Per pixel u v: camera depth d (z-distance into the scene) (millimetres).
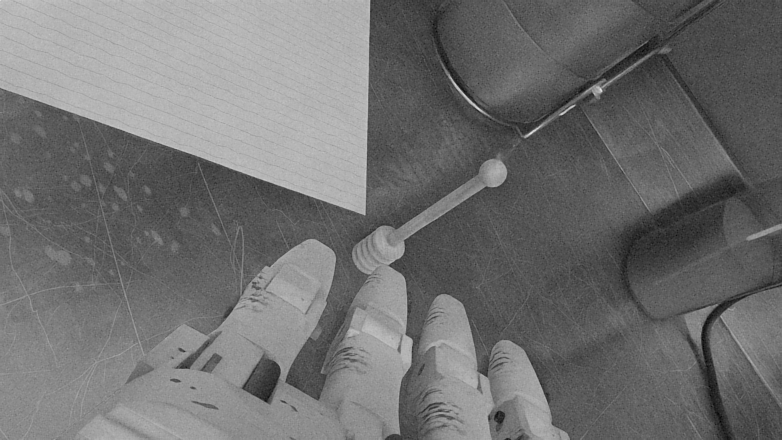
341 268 305
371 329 112
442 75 448
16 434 193
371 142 363
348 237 317
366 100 378
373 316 119
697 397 466
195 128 287
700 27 512
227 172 288
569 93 442
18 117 238
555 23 384
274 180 303
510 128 476
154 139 270
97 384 213
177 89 291
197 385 54
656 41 402
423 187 375
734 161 505
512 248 404
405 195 361
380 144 368
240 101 312
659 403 430
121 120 264
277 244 287
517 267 398
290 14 369
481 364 336
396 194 356
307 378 265
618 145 563
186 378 55
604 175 543
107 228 240
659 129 534
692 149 521
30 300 212
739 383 521
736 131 520
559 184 484
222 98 306
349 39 396
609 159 565
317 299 107
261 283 100
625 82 540
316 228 306
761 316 530
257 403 57
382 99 389
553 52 399
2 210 219
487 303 363
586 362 398
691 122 514
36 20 261
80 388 209
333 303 292
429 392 108
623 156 563
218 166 286
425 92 424
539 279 408
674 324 497
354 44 396
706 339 499
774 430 521
